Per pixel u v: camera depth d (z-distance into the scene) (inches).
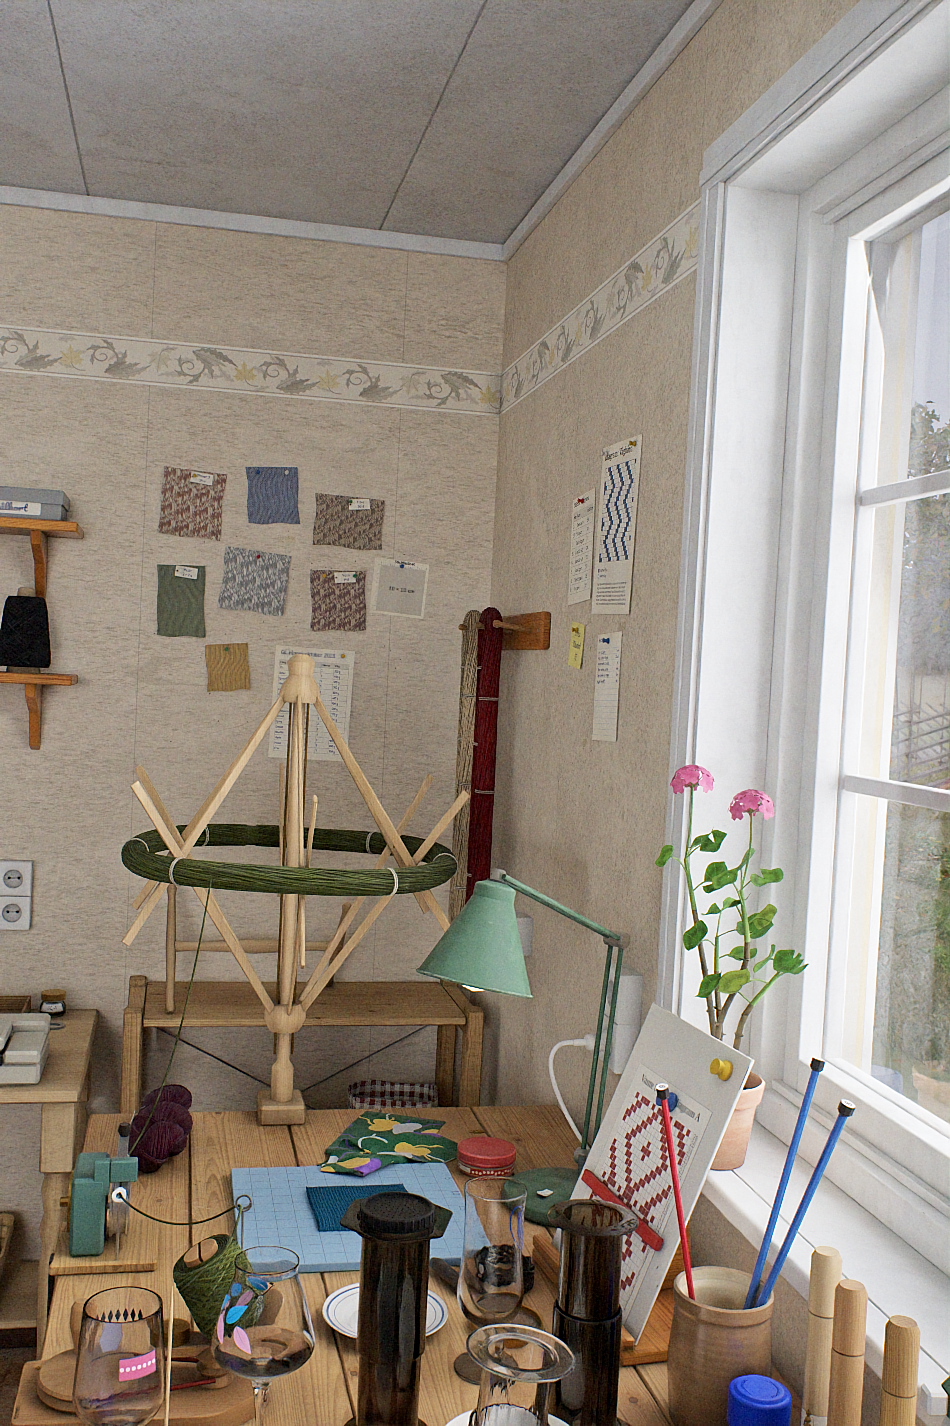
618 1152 61.77
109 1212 60.95
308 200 105.89
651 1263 56.01
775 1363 56.73
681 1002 68.89
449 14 74.59
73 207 106.86
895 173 60.22
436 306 113.89
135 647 110.06
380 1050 115.17
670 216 75.39
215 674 111.22
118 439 109.03
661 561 74.48
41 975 109.72
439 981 116.65
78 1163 62.14
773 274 68.06
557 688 94.02
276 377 111.38
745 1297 51.58
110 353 108.57
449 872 78.39
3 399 107.07
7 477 107.40
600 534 85.40
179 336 109.65
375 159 96.58
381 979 115.58
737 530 68.29
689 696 68.54
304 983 112.71
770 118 61.25
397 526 114.07
